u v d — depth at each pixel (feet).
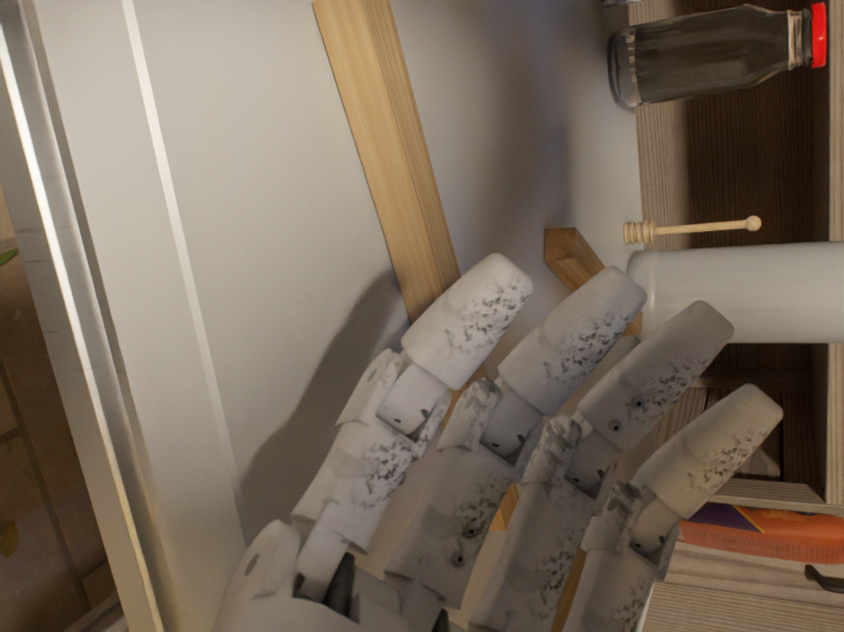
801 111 3.754
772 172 3.912
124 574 0.742
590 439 0.450
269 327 0.612
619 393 0.441
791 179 3.881
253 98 0.596
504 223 1.135
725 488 3.112
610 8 1.880
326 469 0.380
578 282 1.432
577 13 1.566
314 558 0.351
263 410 0.604
